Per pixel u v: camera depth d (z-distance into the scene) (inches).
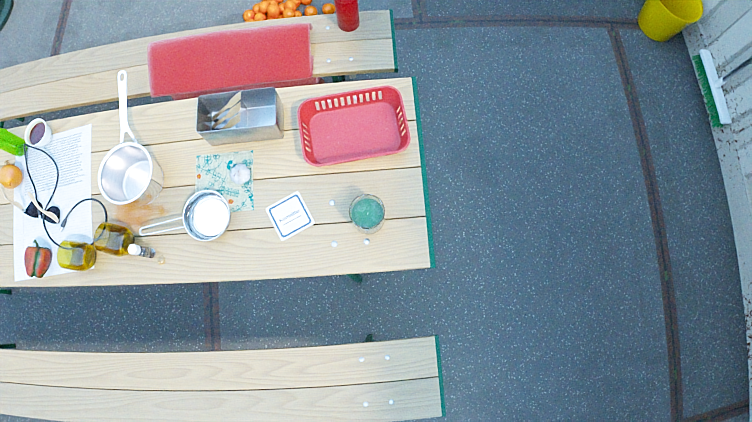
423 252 42.17
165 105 45.67
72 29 83.00
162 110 45.55
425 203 43.11
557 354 68.71
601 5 82.40
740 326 68.64
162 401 50.31
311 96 45.57
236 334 69.95
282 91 45.74
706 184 74.36
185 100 45.74
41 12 84.51
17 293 71.24
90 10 83.89
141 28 82.31
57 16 83.99
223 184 43.70
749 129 66.81
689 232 72.52
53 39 82.67
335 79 61.93
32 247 39.71
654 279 70.91
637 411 66.25
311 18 60.91
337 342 69.64
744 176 68.91
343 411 50.16
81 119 45.58
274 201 43.32
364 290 71.31
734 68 68.44
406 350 51.60
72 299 71.08
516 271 71.64
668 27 74.65
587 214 73.45
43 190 43.88
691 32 78.18
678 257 71.62
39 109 58.92
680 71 79.32
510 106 77.61
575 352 68.70
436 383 50.74
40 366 50.97
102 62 60.25
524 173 75.04
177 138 44.84
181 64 56.99
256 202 43.32
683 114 77.33
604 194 74.15
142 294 71.31
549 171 75.08
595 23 81.43
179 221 43.00
